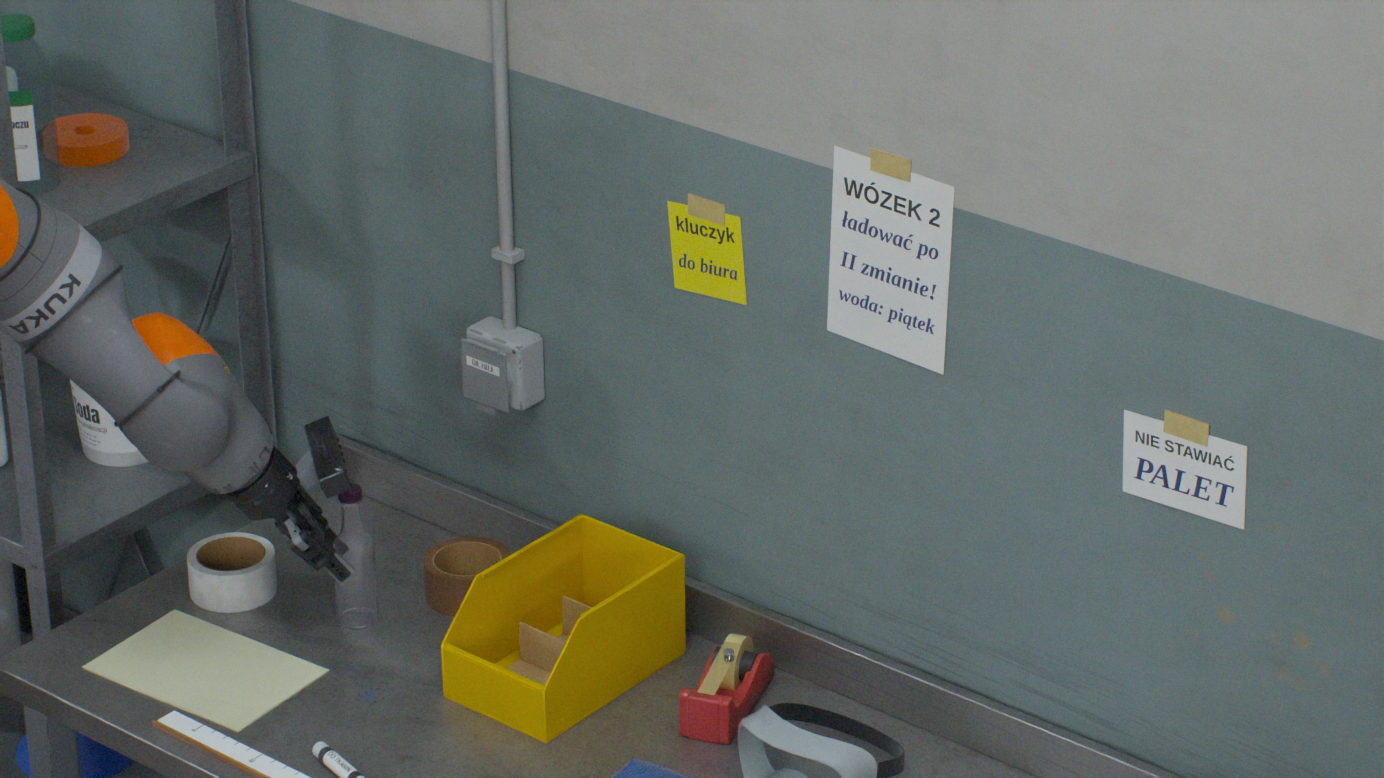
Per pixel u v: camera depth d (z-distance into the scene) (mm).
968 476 3589
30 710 3902
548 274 3886
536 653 3822
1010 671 3650
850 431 3674
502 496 4074
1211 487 3387
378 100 3963
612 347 3862
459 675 3763
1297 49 3143
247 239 4172
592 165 3779
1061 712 3625
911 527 3667
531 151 3832
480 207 3918
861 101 3498
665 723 3743
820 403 3687
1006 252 3448
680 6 3610
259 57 4070
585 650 3718
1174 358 3361
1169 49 3233
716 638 3887
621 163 3749
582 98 3751
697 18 3601
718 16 3581
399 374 4114
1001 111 3388
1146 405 3404
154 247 4329
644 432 3879
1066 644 3586
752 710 3765
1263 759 3471
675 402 3829
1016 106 3373
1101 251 3371
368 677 3832
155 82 4210
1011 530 3578
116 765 4359
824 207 3582
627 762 3677
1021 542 3575
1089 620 3553
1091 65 3298
